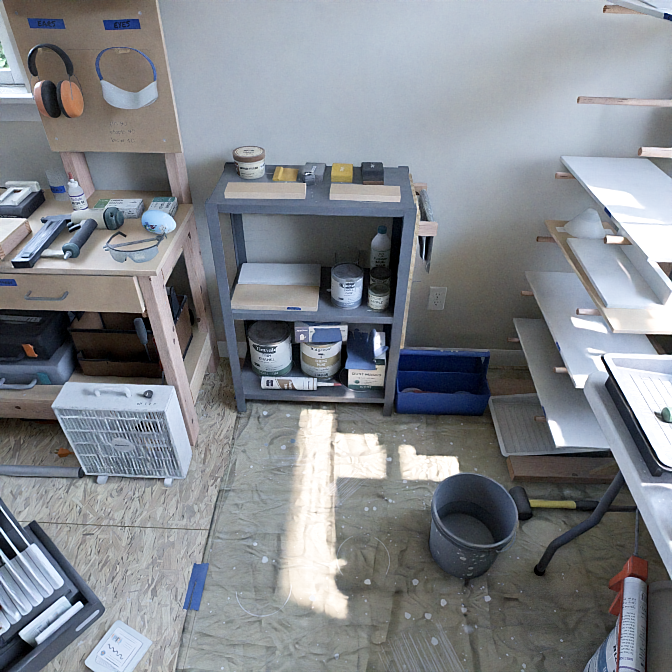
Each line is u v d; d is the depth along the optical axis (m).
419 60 1.530
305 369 2.060
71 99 1.418
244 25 1.486
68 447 1.921
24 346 1.752
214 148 1.723
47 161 1.771
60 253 1.440
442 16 1.454
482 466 1.872
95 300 1.480
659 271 1.393
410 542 1.642
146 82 1.464
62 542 1.631
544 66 1.527
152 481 1.811
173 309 1.814
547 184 1.762
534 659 1.382
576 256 1.560
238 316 1.755
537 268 1.980
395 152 1.711
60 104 1.419
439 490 1.546
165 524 1.685
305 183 1.563
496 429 1.976
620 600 1.196
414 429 2.002
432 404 2.013
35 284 1.451
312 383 1.992
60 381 1.828
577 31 1.464
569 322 1.671
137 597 1.502
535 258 1.952
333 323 1.920
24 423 2.009
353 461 1.884
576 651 1.397
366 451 1.921
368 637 1.424
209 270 2.039
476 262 1.972
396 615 1.470
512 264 1.972
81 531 1.661
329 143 1.700
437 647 1.405
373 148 1.705
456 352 1.993
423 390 2.139
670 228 1.253
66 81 1.418
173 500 1.754
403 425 2.016
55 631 1.355
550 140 1.666
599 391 1.141
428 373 2.075
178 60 1.552
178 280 2.075
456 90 1.580
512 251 1.936
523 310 2.111
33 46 1.411
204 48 1.528
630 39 1.471
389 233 1.906
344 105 1.620
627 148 1.673
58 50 1.370
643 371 1.139
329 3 1.444
